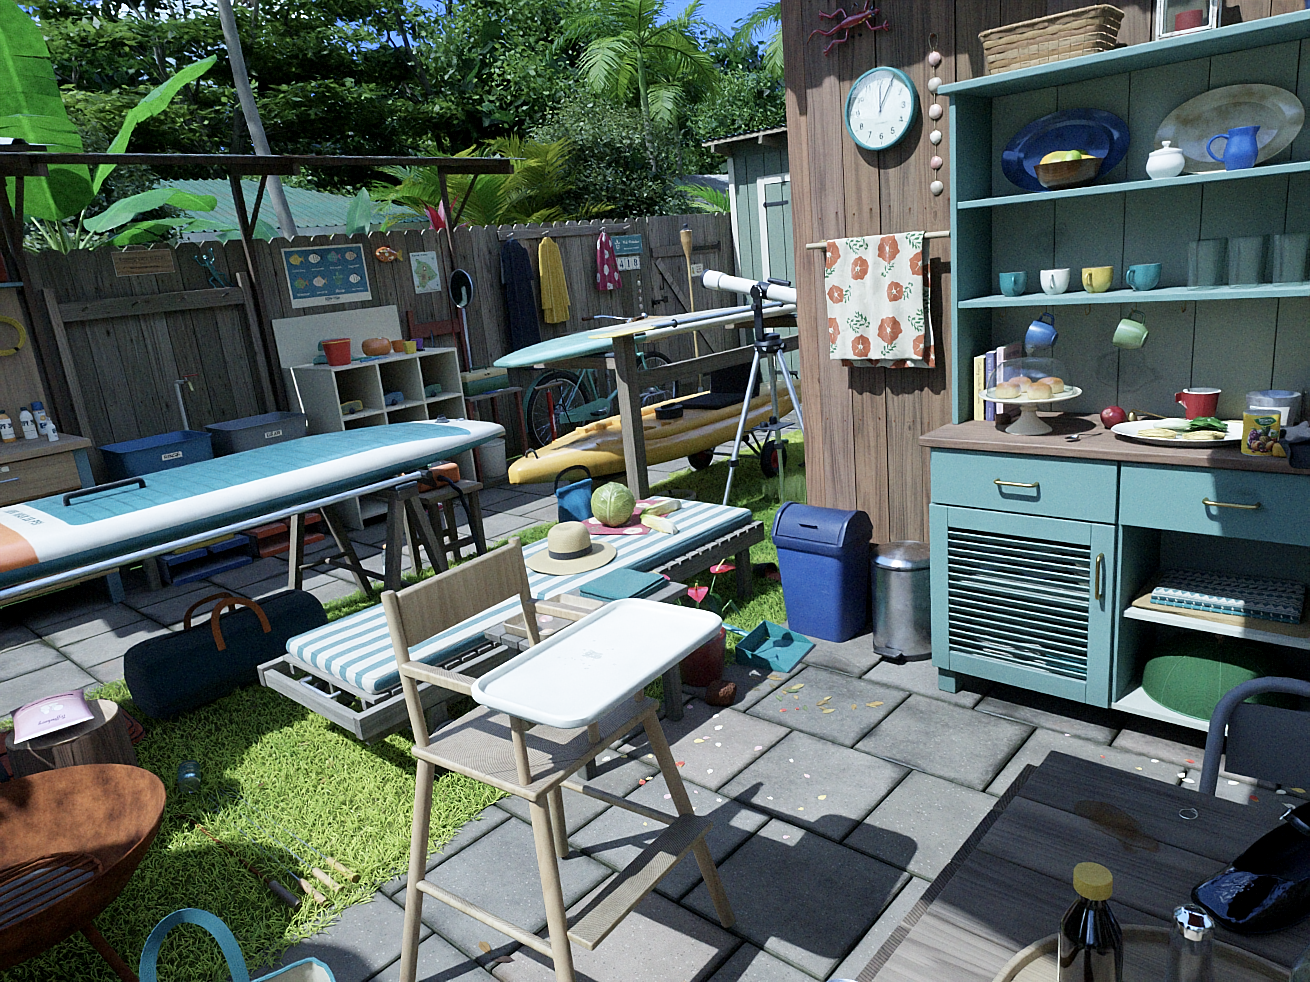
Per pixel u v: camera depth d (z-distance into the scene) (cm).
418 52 3667.8
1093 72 243.7
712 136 4313.0
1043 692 266.6
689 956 193.6
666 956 194.2
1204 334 253.1
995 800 235.4
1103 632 250.0
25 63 623.2
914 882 208.8
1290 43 224.4
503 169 593.0
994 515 262.5
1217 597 241.7
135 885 235.9
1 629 440.0
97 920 222.0
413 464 357.6
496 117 3007.5
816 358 342.5
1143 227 256.4
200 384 536.4
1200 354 255.0
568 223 736.0
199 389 536.2
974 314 282.1
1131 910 96.3
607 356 457.6
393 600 169.2
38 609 464.4
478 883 223.3
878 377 326.8
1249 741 134.2
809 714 287.0
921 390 316.6
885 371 325.1
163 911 224.7
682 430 504.5
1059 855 105.6
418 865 181.9
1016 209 278.1
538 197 2054.9
